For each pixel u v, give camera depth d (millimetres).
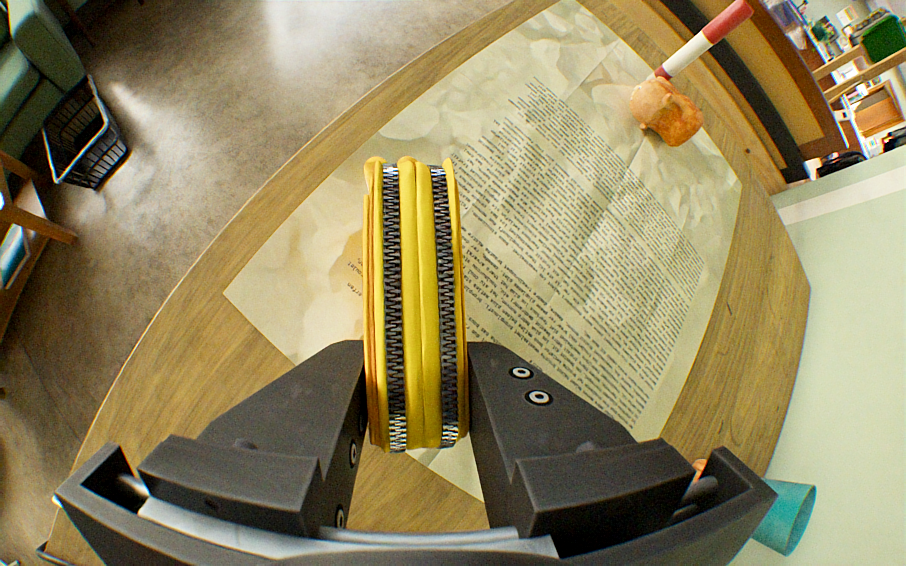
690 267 232
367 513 154
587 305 201
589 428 71
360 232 175
